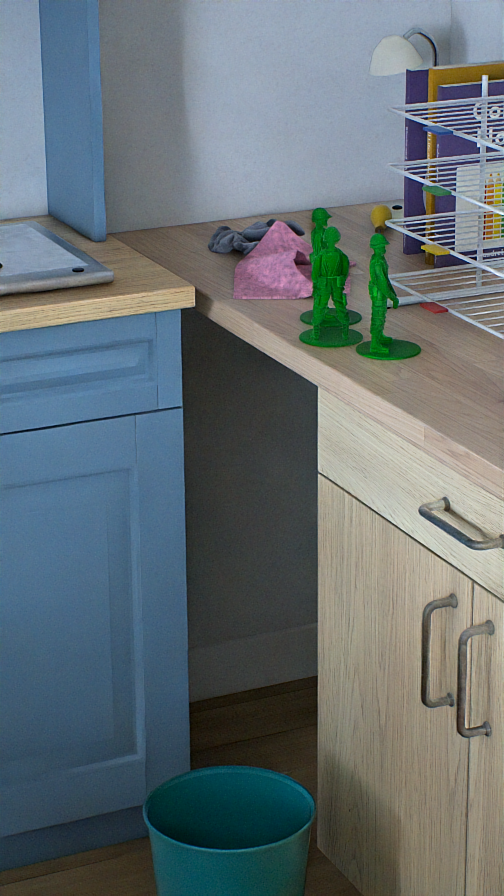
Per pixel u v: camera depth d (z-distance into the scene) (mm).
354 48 3334
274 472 3509
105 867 3067
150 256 3111
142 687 2992
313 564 3597
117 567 2920
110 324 2799
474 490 2391
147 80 3203
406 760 2654
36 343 2762
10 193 3165
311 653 3633
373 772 2749
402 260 3076
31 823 2982
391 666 2653
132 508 2902
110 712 2983
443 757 2560
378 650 2680
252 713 3521
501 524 2346
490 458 2285
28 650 2897
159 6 3175
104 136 3201
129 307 2775
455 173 2980
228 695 3585
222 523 3496
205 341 3380
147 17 3172
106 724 2986
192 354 3377
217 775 2787
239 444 3464
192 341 3370
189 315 3354
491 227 3033
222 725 3482
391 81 3379
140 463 2881
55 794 2984
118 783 3023
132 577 2938
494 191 3016
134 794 3040
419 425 2402
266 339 2754
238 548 3524
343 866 2882
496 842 2469
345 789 2837
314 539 3582
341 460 2696
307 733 3452
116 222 3252
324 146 3364
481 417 2413
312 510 3563
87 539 2883
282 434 3493
